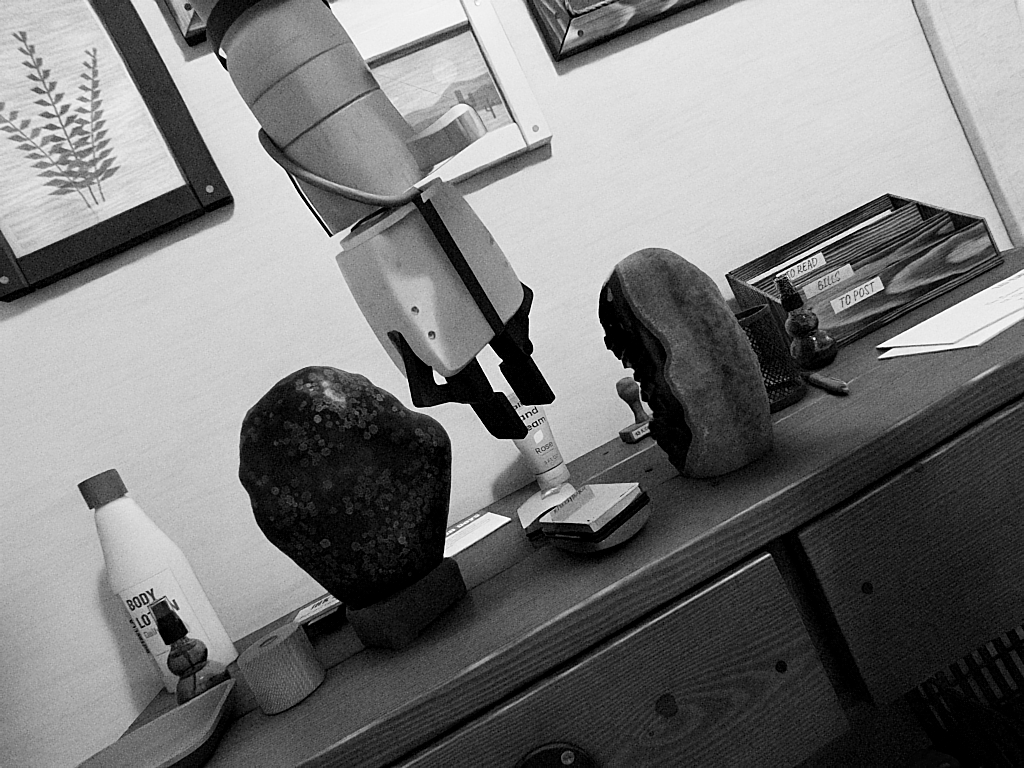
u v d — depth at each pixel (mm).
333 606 630
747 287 797
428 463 503
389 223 347
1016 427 450
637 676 407
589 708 403
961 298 680
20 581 733
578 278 834
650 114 850
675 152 855
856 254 808
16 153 727
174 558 664
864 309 725
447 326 376
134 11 738
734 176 867
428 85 797
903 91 907
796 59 882
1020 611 450
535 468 740
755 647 420
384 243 351
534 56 826
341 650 547
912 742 904
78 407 743
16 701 733
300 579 780
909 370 536
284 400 483
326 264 786
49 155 732
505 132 801
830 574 428
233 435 769
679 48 856
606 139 840
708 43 863
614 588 410
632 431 747
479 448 813
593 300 837
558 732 400
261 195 775
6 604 731
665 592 415
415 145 347
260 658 469
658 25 852
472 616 474
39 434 737
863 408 502
